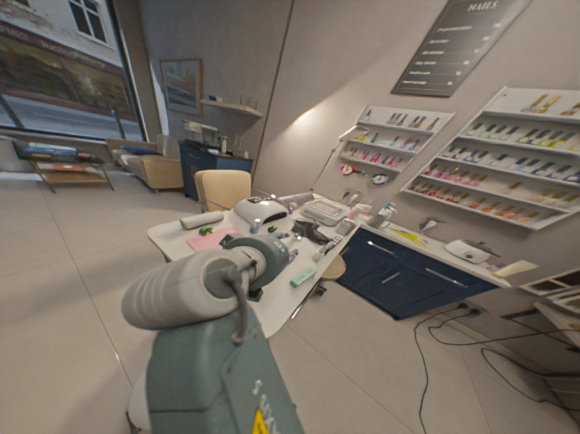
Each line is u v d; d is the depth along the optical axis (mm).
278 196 1662
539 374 990
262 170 1642
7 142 1492
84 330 669
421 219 1024
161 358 95
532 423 755
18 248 917
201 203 987
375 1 770
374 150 1008
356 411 647
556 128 632
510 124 688
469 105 736
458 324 1144
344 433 586
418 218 1031
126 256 1044
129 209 1524
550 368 956
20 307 685
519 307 924
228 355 96
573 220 702
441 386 803
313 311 1012
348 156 1061
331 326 950
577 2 528
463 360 958
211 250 125
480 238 899
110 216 1366
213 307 98
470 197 848
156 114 2391
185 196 2036
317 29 936
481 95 707
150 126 2433
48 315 684
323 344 848
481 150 763
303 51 1020
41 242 987
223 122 1682
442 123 799
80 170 1713
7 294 715
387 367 822
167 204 1785
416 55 758
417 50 750
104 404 518
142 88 2120
